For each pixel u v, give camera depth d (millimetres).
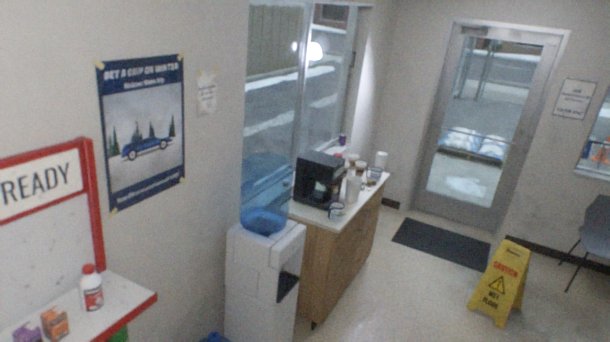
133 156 1565
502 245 3180
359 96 3771
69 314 1304
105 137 1429
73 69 1263
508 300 3137
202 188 2014
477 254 4090
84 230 1407
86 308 1298
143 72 1498
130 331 1834
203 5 1679
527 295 3582
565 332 3212
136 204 1651
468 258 4003
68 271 1396
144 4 1426
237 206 2361
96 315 1311
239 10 1892
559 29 3563
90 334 1242
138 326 1873
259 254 2151
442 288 3541
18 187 1157
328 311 2944
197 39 1701
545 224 4118
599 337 3205
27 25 1116
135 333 1869
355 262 3295
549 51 3776
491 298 3219
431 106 4247
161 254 1876
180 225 1941
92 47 1299
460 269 3827
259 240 2148
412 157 4514
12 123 1150
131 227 1662
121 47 1391
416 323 3120
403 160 4572
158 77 1567
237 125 2134
